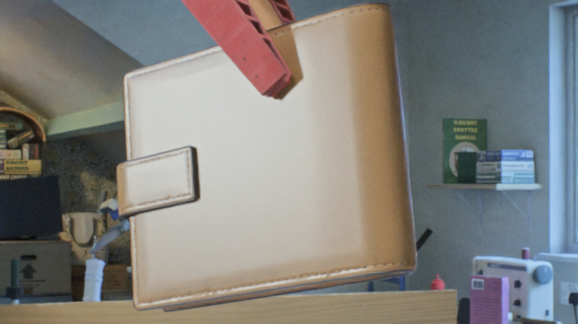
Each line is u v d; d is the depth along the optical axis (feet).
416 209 19.246
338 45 1.351
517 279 13.948
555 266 15.705
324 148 1.341
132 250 1.486
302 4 18.864
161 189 1.461
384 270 1.284
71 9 17.486
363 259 1.295
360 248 1.298
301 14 18.853
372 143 1.313
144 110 1.504
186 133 1.459
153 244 1.465
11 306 6.344
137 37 17.849
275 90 1.379
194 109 1.457
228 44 1.387
